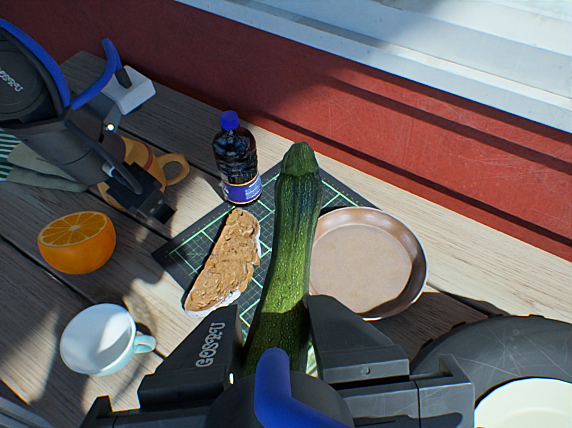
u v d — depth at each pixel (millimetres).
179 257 669
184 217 718
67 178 757
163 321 614
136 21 891
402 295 611
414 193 774
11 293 652
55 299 643
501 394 448
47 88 317
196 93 946
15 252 695
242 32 737
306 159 293
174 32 848
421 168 718
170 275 652
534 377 455
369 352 187
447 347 467
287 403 76
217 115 860
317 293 613
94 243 607
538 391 452
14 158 789
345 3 604
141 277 657
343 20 624
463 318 593
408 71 599
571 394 446
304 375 165
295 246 278
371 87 662
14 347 603
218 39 794
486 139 621
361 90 689
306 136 838
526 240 703
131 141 663
